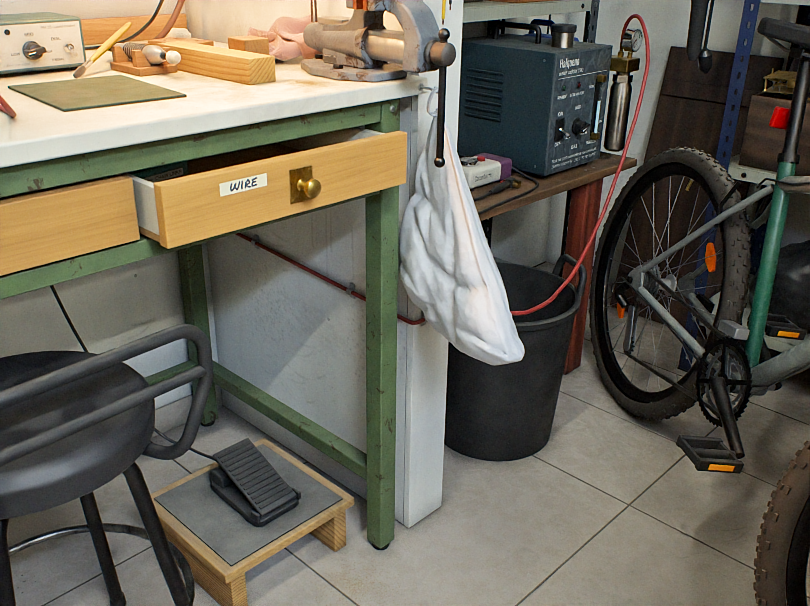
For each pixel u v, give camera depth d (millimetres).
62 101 987
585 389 2139
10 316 1573
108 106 981
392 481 1513
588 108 1930
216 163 1254
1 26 1126
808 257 2044
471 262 1186
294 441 1839
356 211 1450
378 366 1390
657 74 2458
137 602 1438
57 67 1200
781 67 2194
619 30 2503
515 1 1877
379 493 1501
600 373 2219
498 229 2689
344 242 1500
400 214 1371
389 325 1366
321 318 1623
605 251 2231
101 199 917
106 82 1114
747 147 1961
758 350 1583
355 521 1645
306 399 1751
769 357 1655
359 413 1627
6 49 1140
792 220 2303
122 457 970
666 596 1471
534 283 1949
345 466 1560
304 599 1450
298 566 1526
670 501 1719
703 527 1644
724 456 1460
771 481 1788
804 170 1885
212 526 1450
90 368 870
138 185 953
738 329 1556
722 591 1484
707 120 2339
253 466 1507
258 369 1858
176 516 1473
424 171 1265
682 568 1537
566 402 2078
